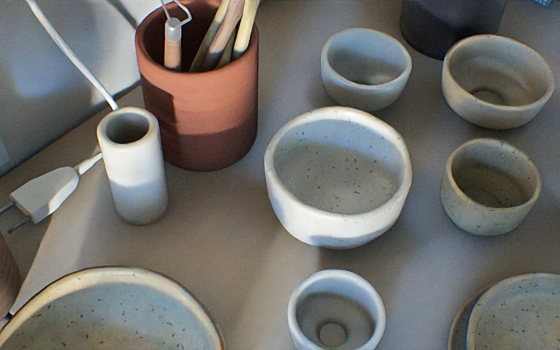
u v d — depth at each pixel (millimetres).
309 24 676
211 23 526
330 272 462
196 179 556
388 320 485
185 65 577
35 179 534
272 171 488
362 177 549
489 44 610
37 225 524
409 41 658
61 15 515
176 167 563
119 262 507
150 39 527
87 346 456
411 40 654
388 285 502
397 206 482
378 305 448
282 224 505
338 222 470
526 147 587
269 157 496
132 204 506
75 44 542
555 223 540
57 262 505
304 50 653
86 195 543
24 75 520
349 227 473
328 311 475
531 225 538
